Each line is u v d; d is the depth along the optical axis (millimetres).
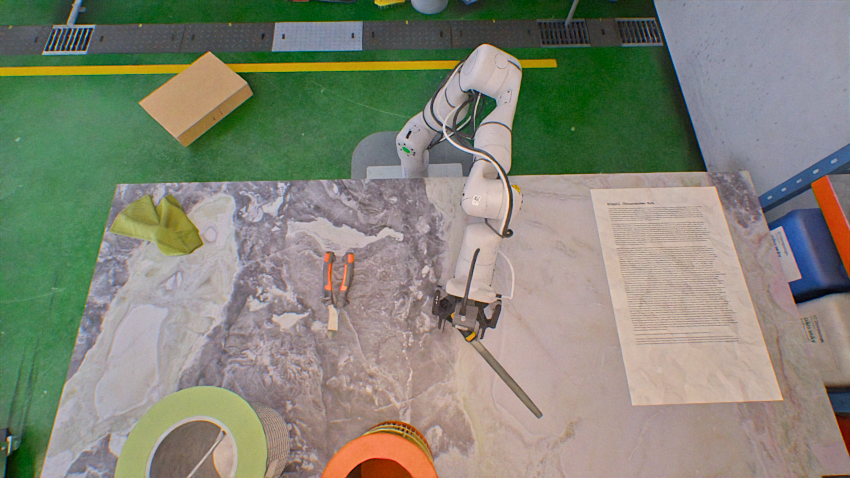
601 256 990
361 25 2229
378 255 983
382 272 968
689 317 940
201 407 648
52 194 1844
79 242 1765
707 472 829
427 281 962
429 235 1003
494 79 862
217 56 2138
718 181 1068
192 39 2303
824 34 1375
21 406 1533
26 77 2072
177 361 891
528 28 2238
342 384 879
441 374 889
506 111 819
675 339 922
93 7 2247
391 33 2212
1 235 1772
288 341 909
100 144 1940
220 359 894
